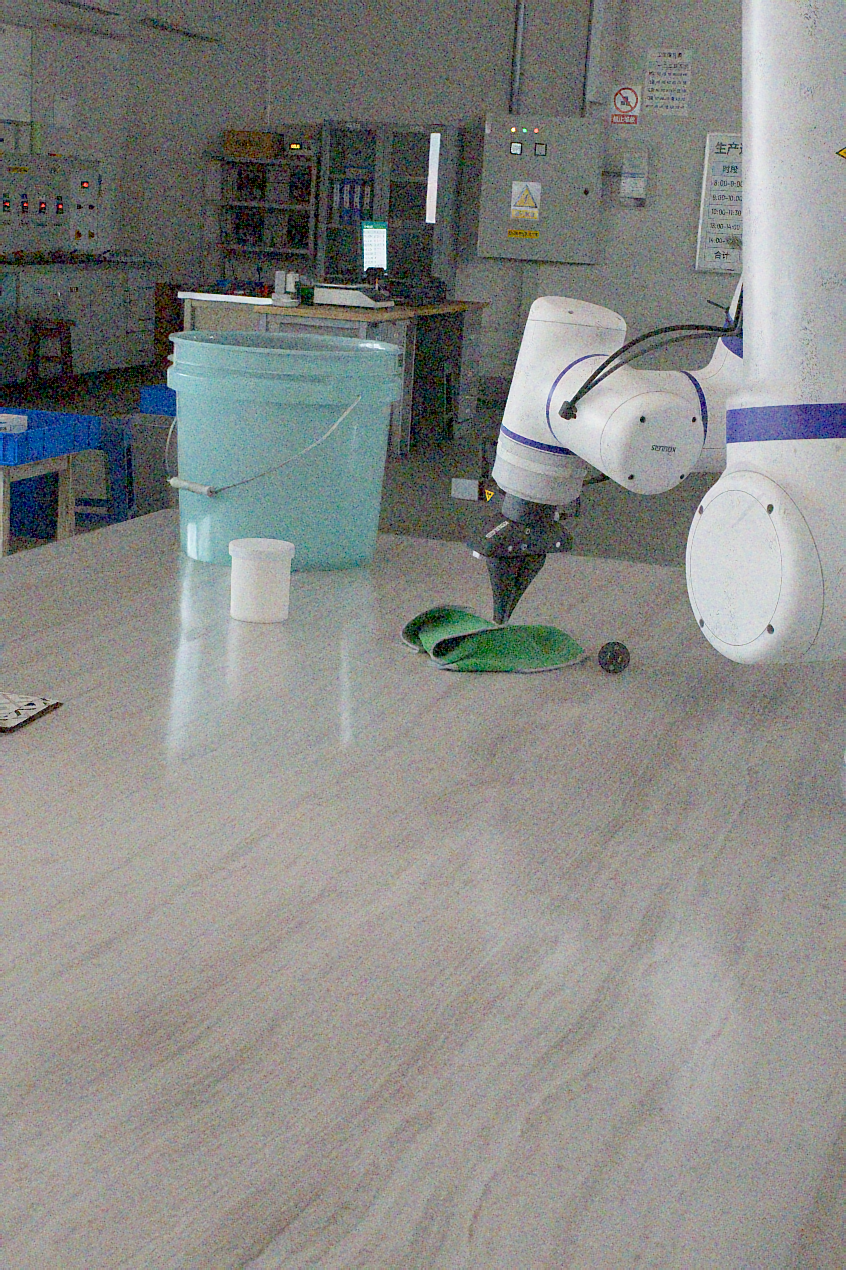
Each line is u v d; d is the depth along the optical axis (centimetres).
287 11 1310.0
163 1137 93.4
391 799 148.5
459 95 1286.3
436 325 1031.4
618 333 185.0
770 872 137.0
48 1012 106.7
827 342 145.5
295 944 118.4
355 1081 100.5
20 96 1209.1
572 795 152.4
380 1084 100.3
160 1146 92.5
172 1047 103.2
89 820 139.4
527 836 141.7
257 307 890.2
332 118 1315.6
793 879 135.9
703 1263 85.1
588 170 1248.9
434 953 118.3
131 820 139.9
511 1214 88.2
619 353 173.3
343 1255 83.9
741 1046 107.7
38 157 1196.8
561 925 124.3
